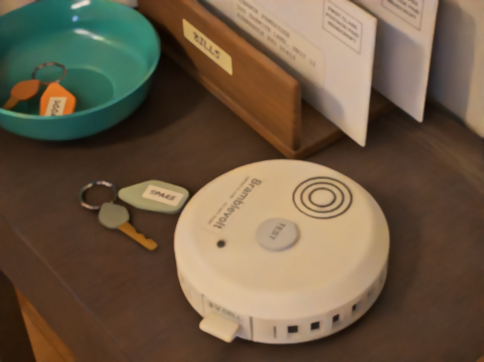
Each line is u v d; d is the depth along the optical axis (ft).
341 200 2.185
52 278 2.289
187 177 2.456
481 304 2.157
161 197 2.389
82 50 2.749
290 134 2.416
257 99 2.472
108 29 2.740
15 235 2.373
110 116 2.458
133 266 2.270
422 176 2.425
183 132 2.567
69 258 2.294
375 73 2.567
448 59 2.550
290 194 2.207
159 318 2.167
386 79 2.540
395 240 2.290
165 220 2.362
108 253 2.300
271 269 2.067
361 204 2.182
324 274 2.054
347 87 2.403
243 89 2.508
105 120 2.459
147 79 2.487
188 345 2.116
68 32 2.762
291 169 2.264
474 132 2.601
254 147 2.518
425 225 2.317
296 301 2.027
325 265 2.069
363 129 2.421
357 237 2.118
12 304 3.380
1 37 2.686
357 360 2.073
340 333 2.121
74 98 2.566
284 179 2.241
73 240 2.331
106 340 2.174
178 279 2.239
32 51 2.739
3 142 2.569
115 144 2.547
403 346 2.092
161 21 2.714
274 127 2.465
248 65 2.433
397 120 2.564
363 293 2.073
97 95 2.649
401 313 2.150
